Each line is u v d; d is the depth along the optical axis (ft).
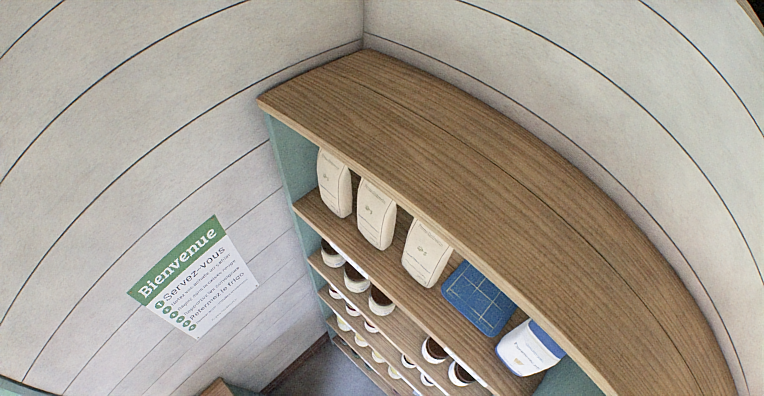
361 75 1.878
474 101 1.766
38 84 0.627
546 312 1.143
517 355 1.834
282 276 3.850
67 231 1.299
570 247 1.280
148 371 2.832
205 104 1.600
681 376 0.933
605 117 1.162
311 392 6.971
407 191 1.403
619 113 1.067
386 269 2.424
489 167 1.487
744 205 0.523
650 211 1.229
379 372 5.237
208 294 2.916
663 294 1.157
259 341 4.595
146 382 2.908
